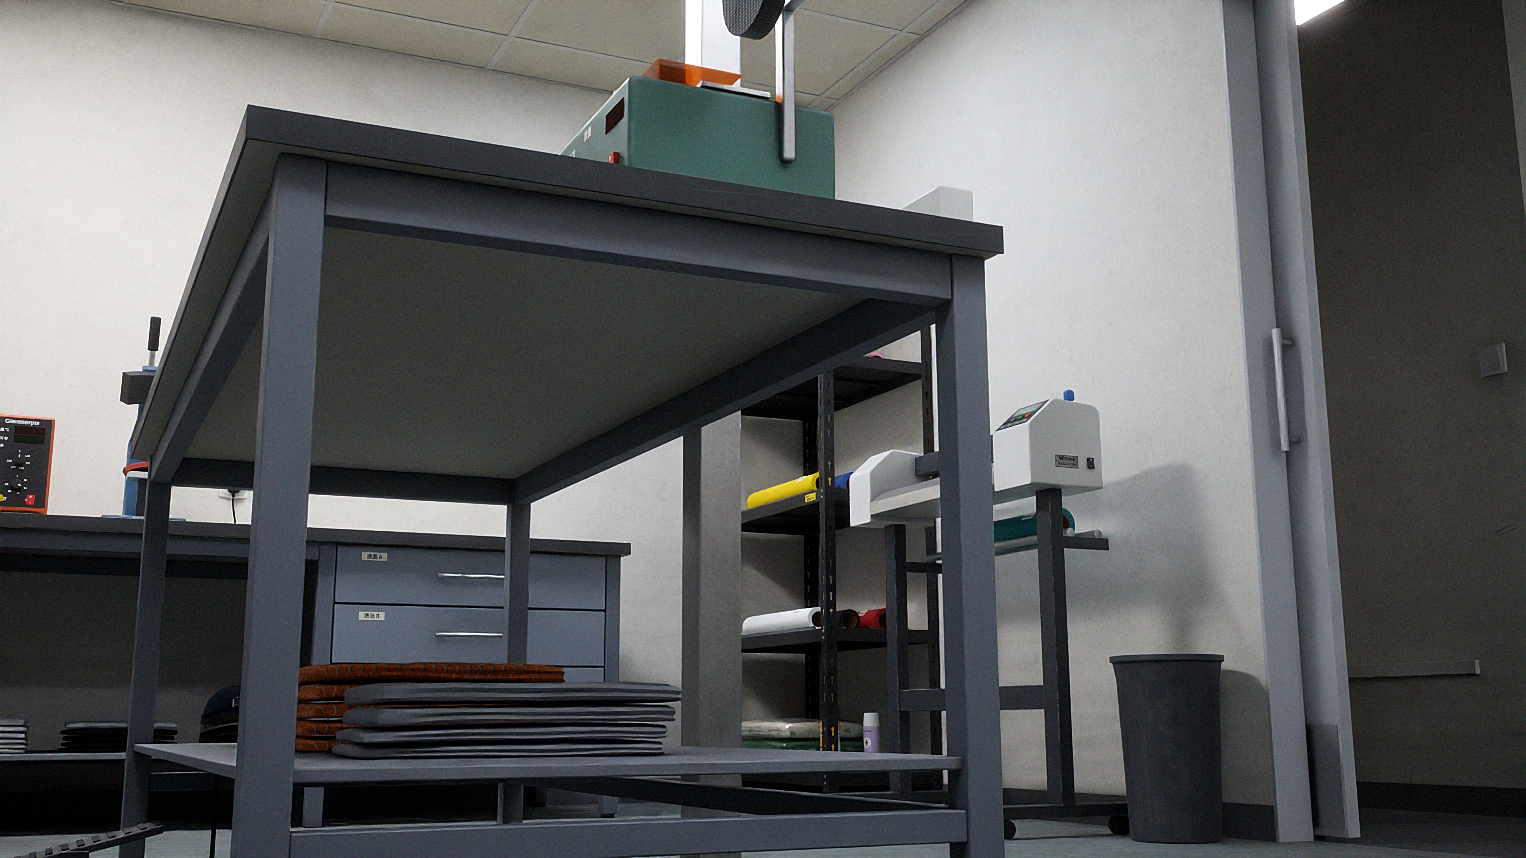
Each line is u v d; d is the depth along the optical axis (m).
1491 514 4.360
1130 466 3.984
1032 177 4.503
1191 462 3.770
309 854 1.185
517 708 1.526
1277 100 3.759
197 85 4.951
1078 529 4.164
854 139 5.567
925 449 4.867
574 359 2.007
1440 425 4.546
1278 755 3.444
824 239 1.493
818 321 1.821
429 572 4.254
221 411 2.332
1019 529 4.020
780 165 1.599
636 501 5.358
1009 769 4.367
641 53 5.268
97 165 4.770
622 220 1.401
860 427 5.347
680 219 1.427
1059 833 3.695
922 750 4.802
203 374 1.864
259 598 1.199
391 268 1.601
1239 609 3.578
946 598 1.511
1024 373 4.459
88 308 4.683
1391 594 4.661
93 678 4.504
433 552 4.269
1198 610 3.704
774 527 5.527
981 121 4.785
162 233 4.819
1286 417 3.586
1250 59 3.808
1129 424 4.001
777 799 1.825
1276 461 3.603
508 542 2.977
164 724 4.010
